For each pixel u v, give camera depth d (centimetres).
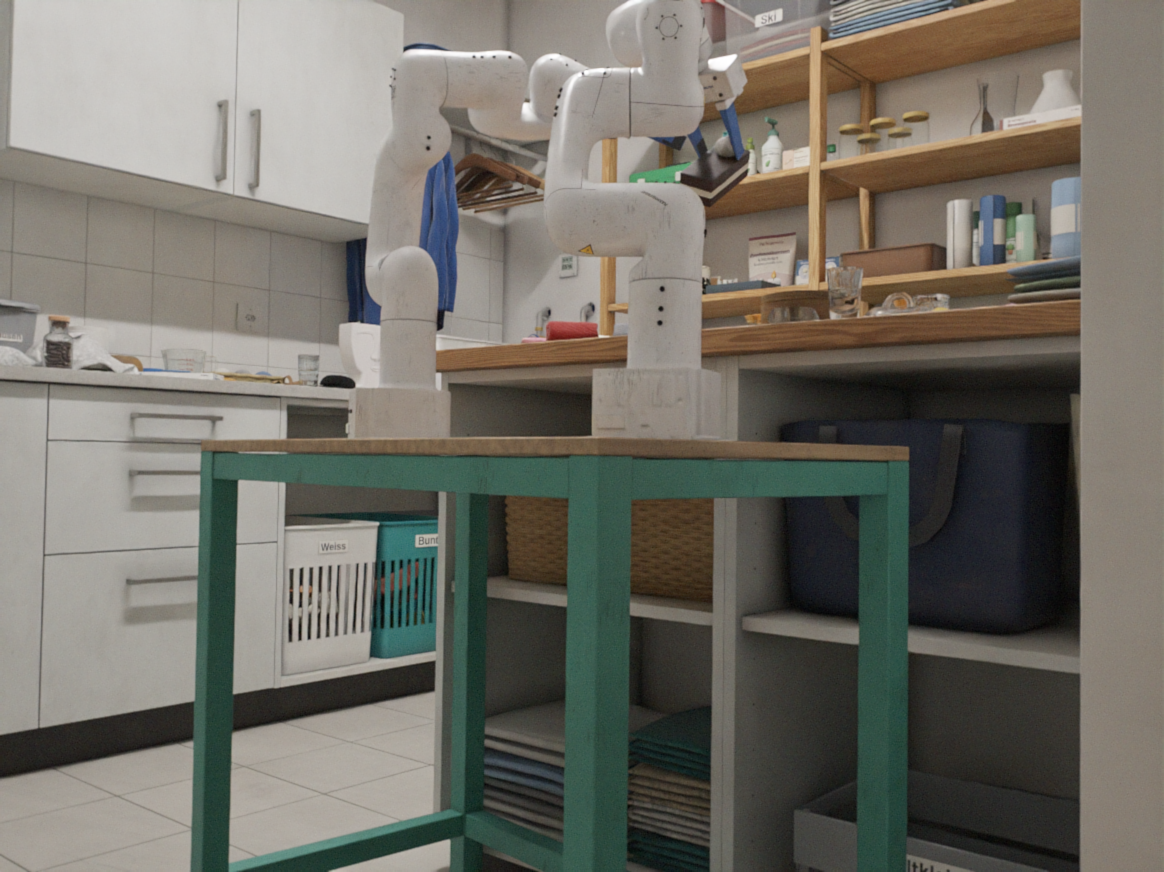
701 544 167.9
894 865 120.2
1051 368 145.6
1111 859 74.9
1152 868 73.2
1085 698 76.3
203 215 333.2
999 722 184.6
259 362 352.6
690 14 125.1
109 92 279.6
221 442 147.9
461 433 193.7
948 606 142.1
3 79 264.2
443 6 415.0
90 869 187.9
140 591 258.7
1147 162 74.8
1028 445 137.8
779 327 144.4
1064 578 178.6
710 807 164.0
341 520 327.9
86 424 249.3
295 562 294.5
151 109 288.3
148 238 324.2
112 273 315.8
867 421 149.5
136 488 258.2
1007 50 307.4
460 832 177.0
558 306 418.7
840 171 309.8
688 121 129.0
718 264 372.1
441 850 199.6
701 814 165.7
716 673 153.7
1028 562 138.4
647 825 171.7
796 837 148.2
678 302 115.8
